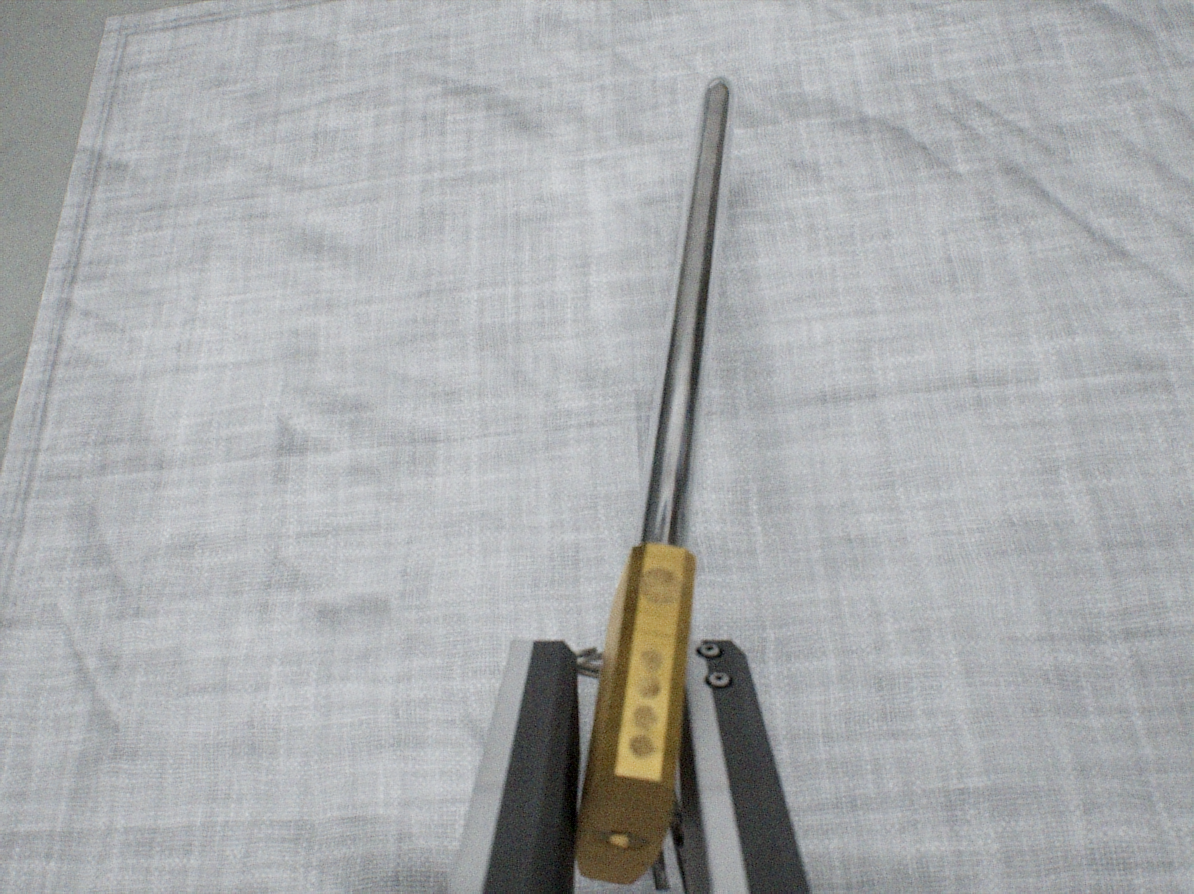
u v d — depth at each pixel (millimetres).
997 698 154
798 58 214
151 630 183
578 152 213
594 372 190
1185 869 140
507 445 186
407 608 176
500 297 201
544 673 117
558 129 217
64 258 225
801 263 192
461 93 226
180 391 204
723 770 96
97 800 171
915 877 145
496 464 185
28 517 198
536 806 91
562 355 193
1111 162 190
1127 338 175
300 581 182
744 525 172
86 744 176
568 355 192
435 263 207
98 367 211
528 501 181
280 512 189
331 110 231
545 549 177
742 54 217
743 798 92
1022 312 180
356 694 171
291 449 194
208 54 246
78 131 244
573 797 114
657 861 128
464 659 171
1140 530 161
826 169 200
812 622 163
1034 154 194
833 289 189
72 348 214
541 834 88
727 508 174
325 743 169
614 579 172
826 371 182
